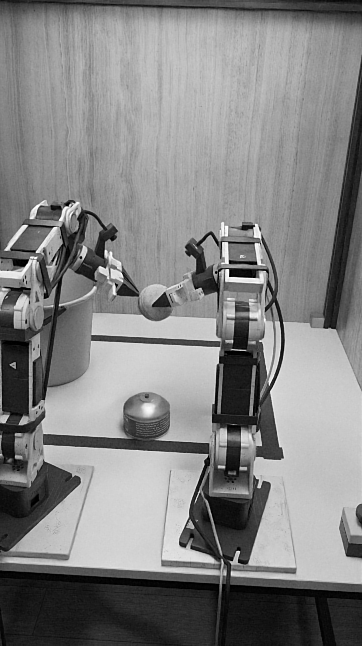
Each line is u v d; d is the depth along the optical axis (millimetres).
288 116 1624
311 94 1596
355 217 1684
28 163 1716
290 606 1986
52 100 1635
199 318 1905
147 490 1177
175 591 2026
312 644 1863
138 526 1090
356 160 1638
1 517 1068
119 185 1732
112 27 1547
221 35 1543
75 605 1965
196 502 1117
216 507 1052
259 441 1332
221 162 1688
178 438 1333
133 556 1027
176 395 1492
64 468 1208
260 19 1522
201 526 1063
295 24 1523
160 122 1647
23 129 1674
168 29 1543
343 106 1605
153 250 1817
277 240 1783
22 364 1025
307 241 1780
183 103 1622
